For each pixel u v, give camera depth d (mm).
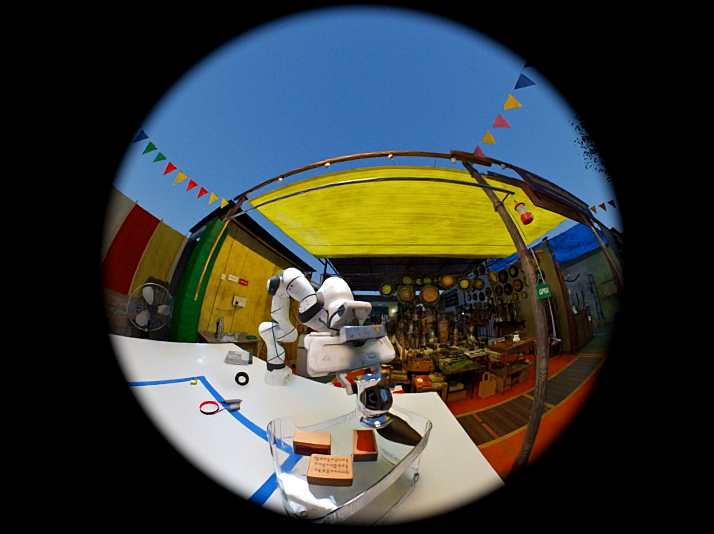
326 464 64
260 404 296
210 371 322
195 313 634
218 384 276
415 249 2893
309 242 2937
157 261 1560
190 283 609
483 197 1244
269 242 2618
